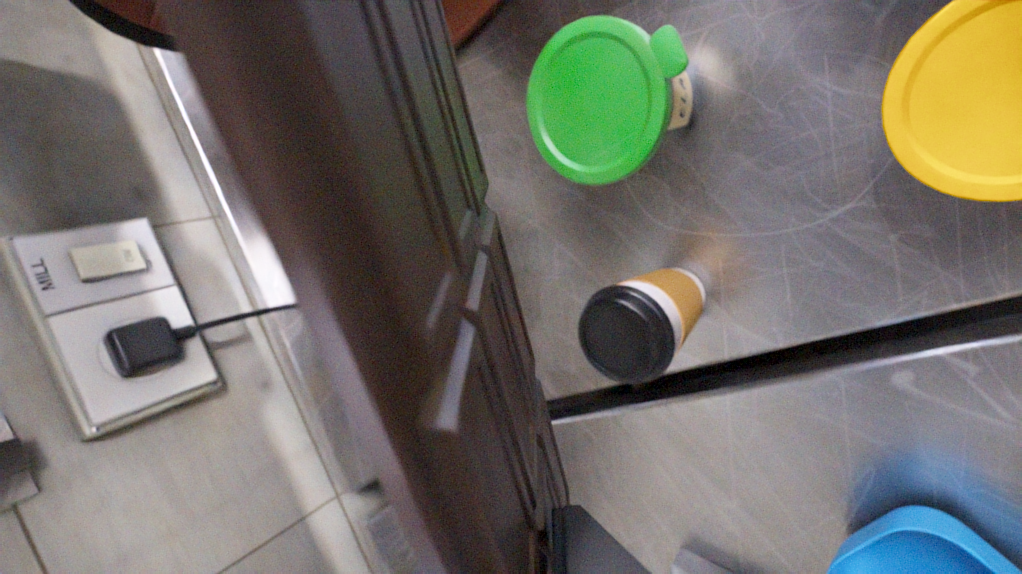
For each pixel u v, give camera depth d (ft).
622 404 1.581
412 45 0.210
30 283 1.209
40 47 1.487
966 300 1.003
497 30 1.454
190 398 1.427
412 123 0.189
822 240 1.121
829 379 1.187
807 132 1.084
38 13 1.509
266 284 1.641
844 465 1.220
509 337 0.295
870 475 1.192
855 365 1.154
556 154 1.092
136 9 1.045
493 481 0.198
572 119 1.054
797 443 1.270
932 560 1.148
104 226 1.341
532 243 1.583
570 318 1.574
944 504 1.120
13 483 1.184
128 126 1.587
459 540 0.164
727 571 1.483
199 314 1.570
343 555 1.655
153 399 1.302
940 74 0.785
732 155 1.182
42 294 1.214
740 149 1.169
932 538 1.136
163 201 1.593
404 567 1.683
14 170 1.364
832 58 1.026
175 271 1.559
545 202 1.515
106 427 1.251
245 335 1.645
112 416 1.237
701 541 1.512
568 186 1.455
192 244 1.615
